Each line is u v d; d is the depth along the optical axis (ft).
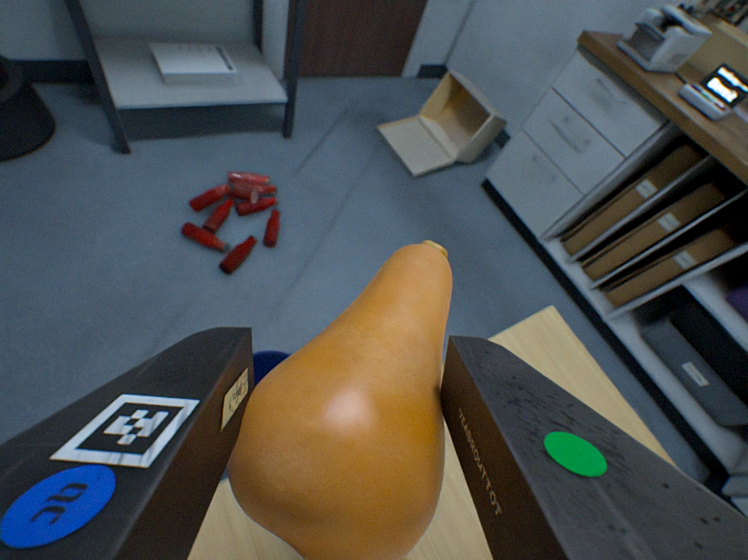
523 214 5.970
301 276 4.606
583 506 0.182
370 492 0.271
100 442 0.197
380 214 5.617
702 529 0.175
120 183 4.551
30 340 3.375
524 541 0.193
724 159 3.688
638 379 5.321
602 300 5.540
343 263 4.909
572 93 4.802
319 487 0.267
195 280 4.162
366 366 0.326
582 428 0.238
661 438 4.915
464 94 6.978
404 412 0.309
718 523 0.179
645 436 1.337
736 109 4.514
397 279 0.431
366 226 5.396
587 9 5.698
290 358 0.366
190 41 5.358
